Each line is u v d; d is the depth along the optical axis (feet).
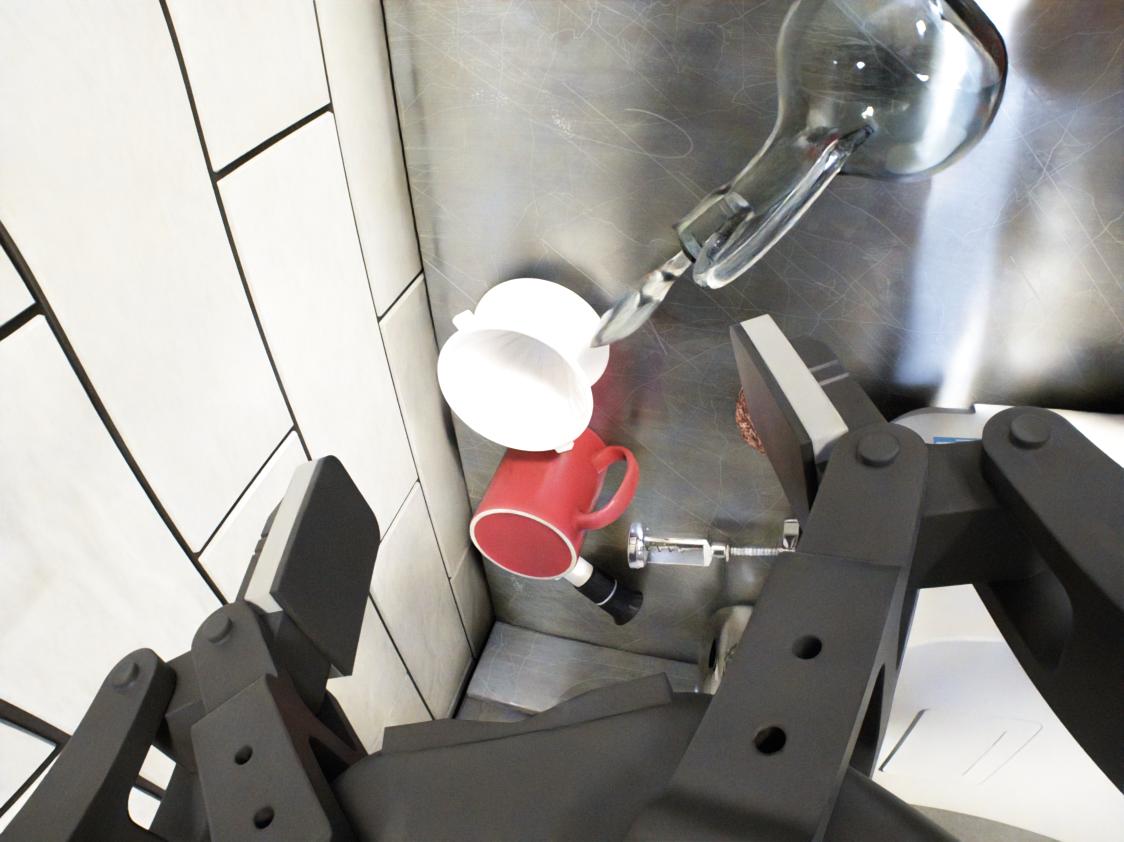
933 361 1.265
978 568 0.230
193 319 0.895
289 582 0.311
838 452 0.245
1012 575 0.227
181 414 0.899
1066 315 1.086
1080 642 0.170
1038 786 1.027
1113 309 1.045
